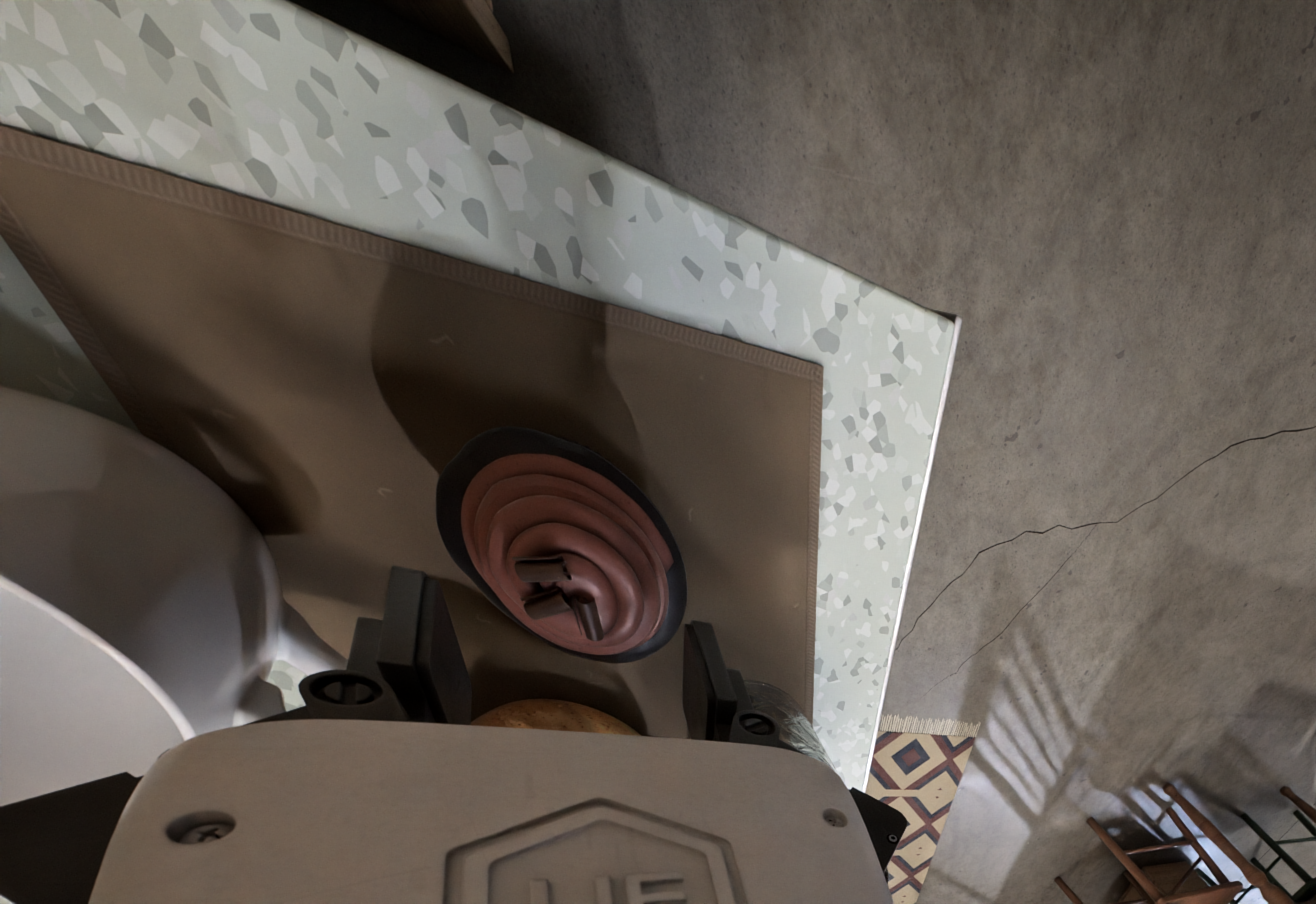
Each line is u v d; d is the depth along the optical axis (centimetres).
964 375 86.6
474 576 16.0
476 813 7.5
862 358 18.1
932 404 19.7
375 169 12.6
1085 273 82.5
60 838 7.2
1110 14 65.4
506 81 55.1
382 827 6.9
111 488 11.5
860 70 62.1
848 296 16.9
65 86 10.8
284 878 6.2
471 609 19.2
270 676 18.8
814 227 69.6
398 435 15.6
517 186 13.4
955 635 121.2
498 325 14.7
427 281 13.8
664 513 19.1
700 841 8.8
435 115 12.3
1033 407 93.4
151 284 12.5
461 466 14.1
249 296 13.1
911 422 19.9
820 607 23.7
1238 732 189.8
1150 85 70.7
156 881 5.8
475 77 54.4
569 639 16.6
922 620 115.7
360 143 12.3
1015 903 225.6
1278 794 236.8
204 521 13.3
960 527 104.0
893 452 20.4
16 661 13.5
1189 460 110.2
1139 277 85.2
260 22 11.0
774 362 17.2
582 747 9.0
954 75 64.6
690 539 20.0
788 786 10.6
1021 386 90.5
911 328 18.0
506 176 13.2
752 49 58.7
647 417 17.1
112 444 12.4
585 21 54.3
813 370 17.7
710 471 18.7
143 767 13.3
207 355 13.5
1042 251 79.0
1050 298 83.3
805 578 22.4
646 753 9.5
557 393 16.1
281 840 6.4
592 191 13.8
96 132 11.2
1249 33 70.4
